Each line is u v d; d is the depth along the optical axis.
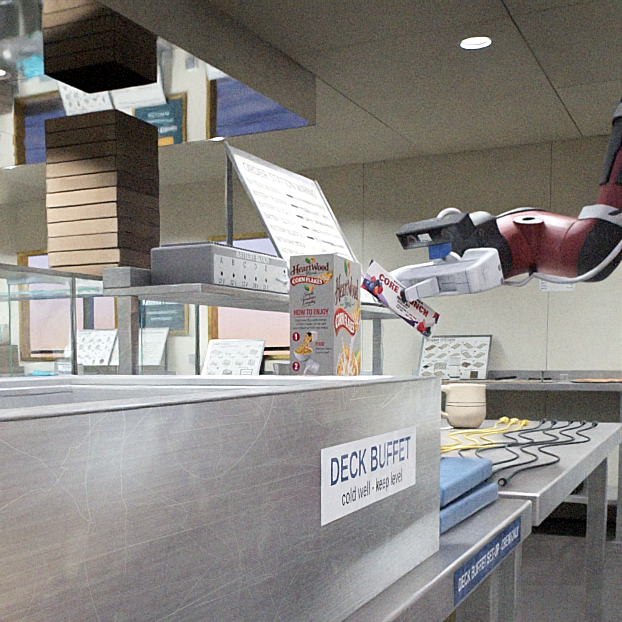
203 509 0.420
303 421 0.520
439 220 1.302
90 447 0.341
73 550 0.334
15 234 7.722
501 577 1.174
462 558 0.774
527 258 1.360
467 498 0.950
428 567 0.736
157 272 1.420
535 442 1.730
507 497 1.133
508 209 5.825
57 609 0.327
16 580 0.307
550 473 1.301
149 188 3.897
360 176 6.265
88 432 0.340
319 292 1.429
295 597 0.519
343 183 6.327
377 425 0.637
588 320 5.655
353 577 0.604
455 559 0.764
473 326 5.989
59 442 0.325
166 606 0.394
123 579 0.364
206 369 6.799
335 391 0.563
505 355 5.908
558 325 5.740
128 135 3.737
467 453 1.573
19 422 0.306
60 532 0.327
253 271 1.495
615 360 5.601
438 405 0.778
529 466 1.352
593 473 2.182
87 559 0.342
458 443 1.717
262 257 1.523
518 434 1.885
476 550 0.816
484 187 5.884
